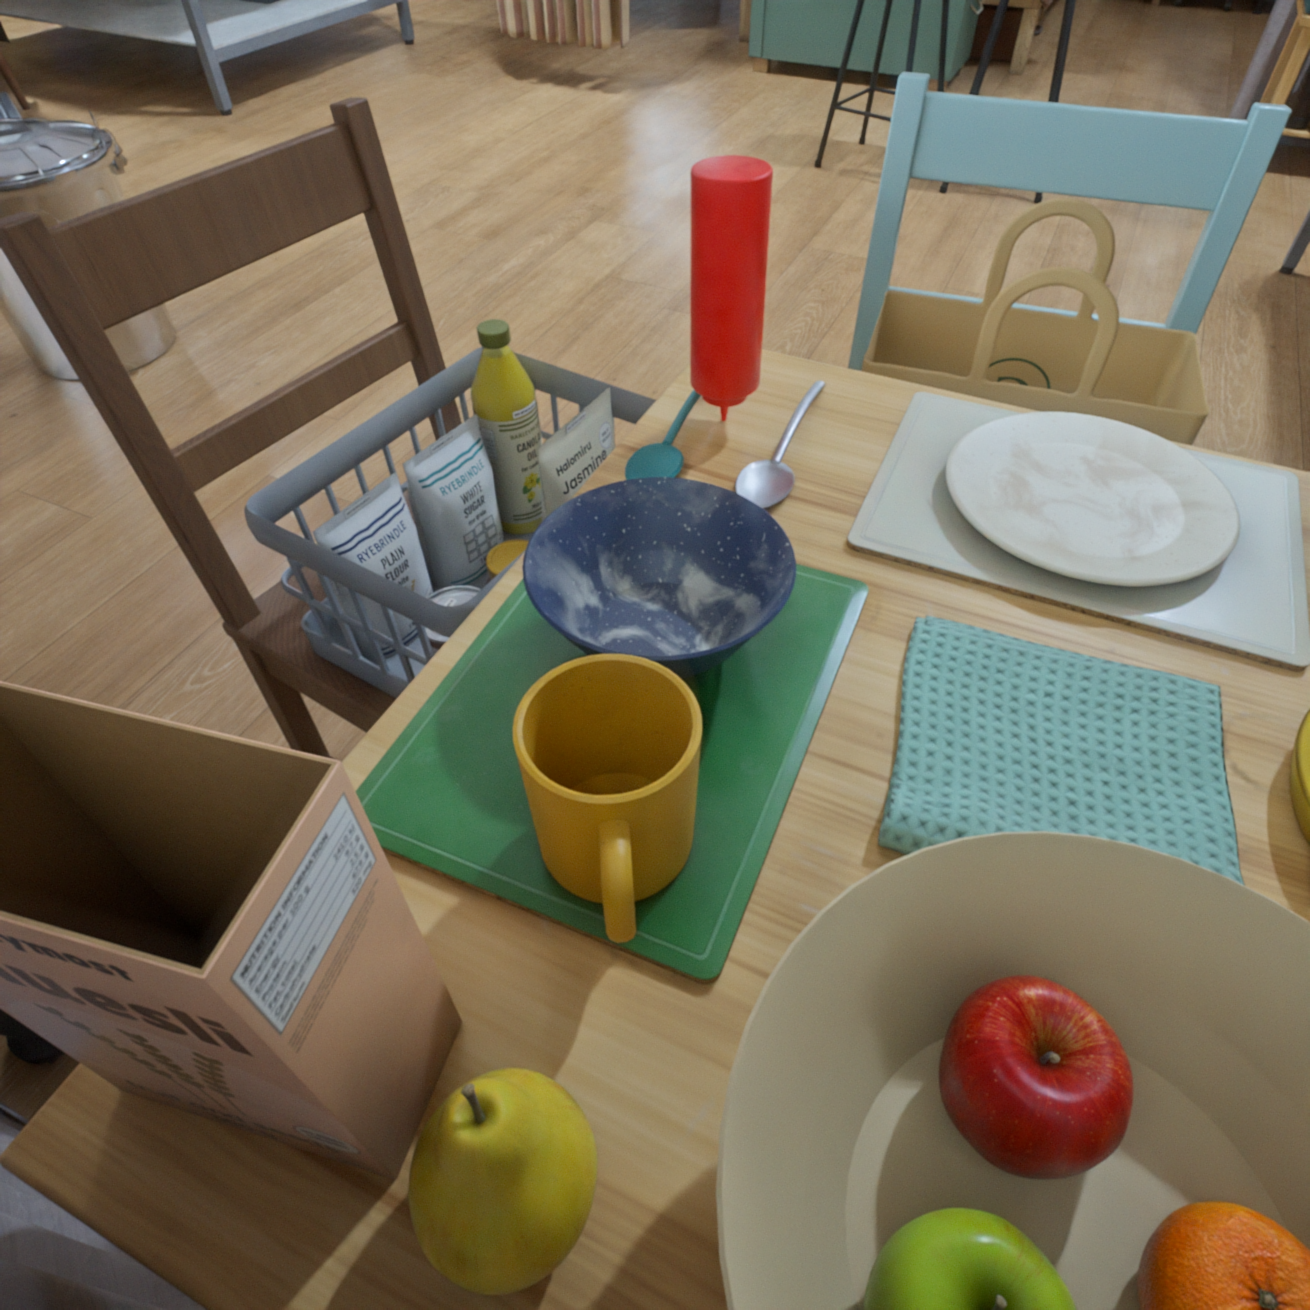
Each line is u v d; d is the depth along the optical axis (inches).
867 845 17.92
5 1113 41.62
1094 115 36.65
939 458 26.60
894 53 145.69
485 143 132.22
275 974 9.28
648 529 22.00
